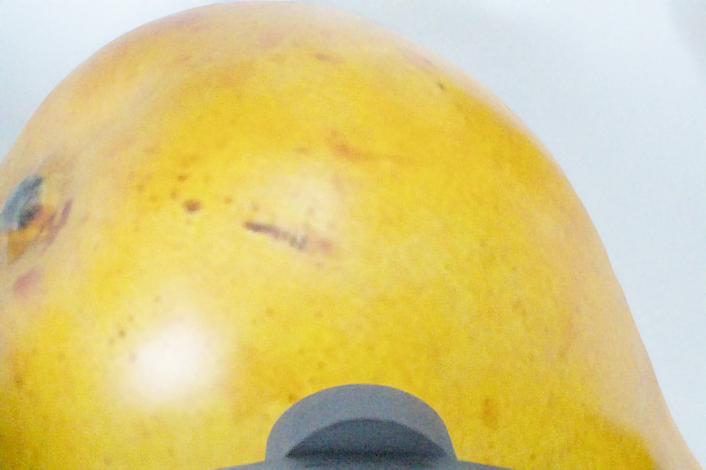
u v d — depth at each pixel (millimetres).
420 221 148
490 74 204
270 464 76
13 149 168
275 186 145
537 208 159
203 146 146
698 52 209
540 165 163
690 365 224
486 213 153
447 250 149
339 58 154
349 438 77
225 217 144
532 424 155
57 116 162
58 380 147
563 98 207
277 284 144
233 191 145
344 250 145
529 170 160
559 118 208
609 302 168
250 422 144
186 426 145
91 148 155
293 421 82
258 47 154
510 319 153
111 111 156
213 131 147
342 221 145
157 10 193
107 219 147
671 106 211
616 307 170
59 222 153
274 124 147
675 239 217
